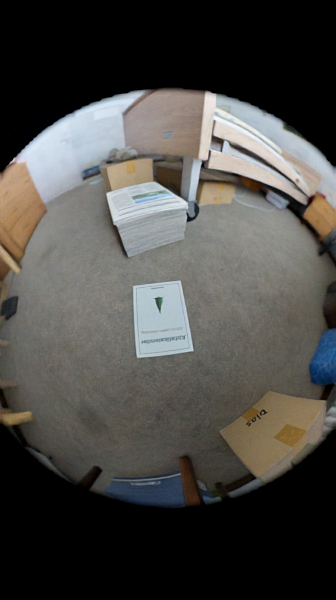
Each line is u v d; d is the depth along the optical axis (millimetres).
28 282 376
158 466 134
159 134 209
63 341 290
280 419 110
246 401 236
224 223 532
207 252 437
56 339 290
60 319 318
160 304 349
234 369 279
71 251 441
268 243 500
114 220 277
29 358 241
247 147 160
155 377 272
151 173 411
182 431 206
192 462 144
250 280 394
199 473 108
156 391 257
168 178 658
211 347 305
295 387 225
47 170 551
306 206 685
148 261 411
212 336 317
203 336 317
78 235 488
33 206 486
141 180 427
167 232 394
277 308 353
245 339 312
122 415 221
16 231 332
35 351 258
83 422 189
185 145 197
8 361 195
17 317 298
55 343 284
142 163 344
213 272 400
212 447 172
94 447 145
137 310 340
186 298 360
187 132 144
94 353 287
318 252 601
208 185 484
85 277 384
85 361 275
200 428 209
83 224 530
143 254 424
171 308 345
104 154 1022
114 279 381
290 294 379
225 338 315
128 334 314
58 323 312
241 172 280
